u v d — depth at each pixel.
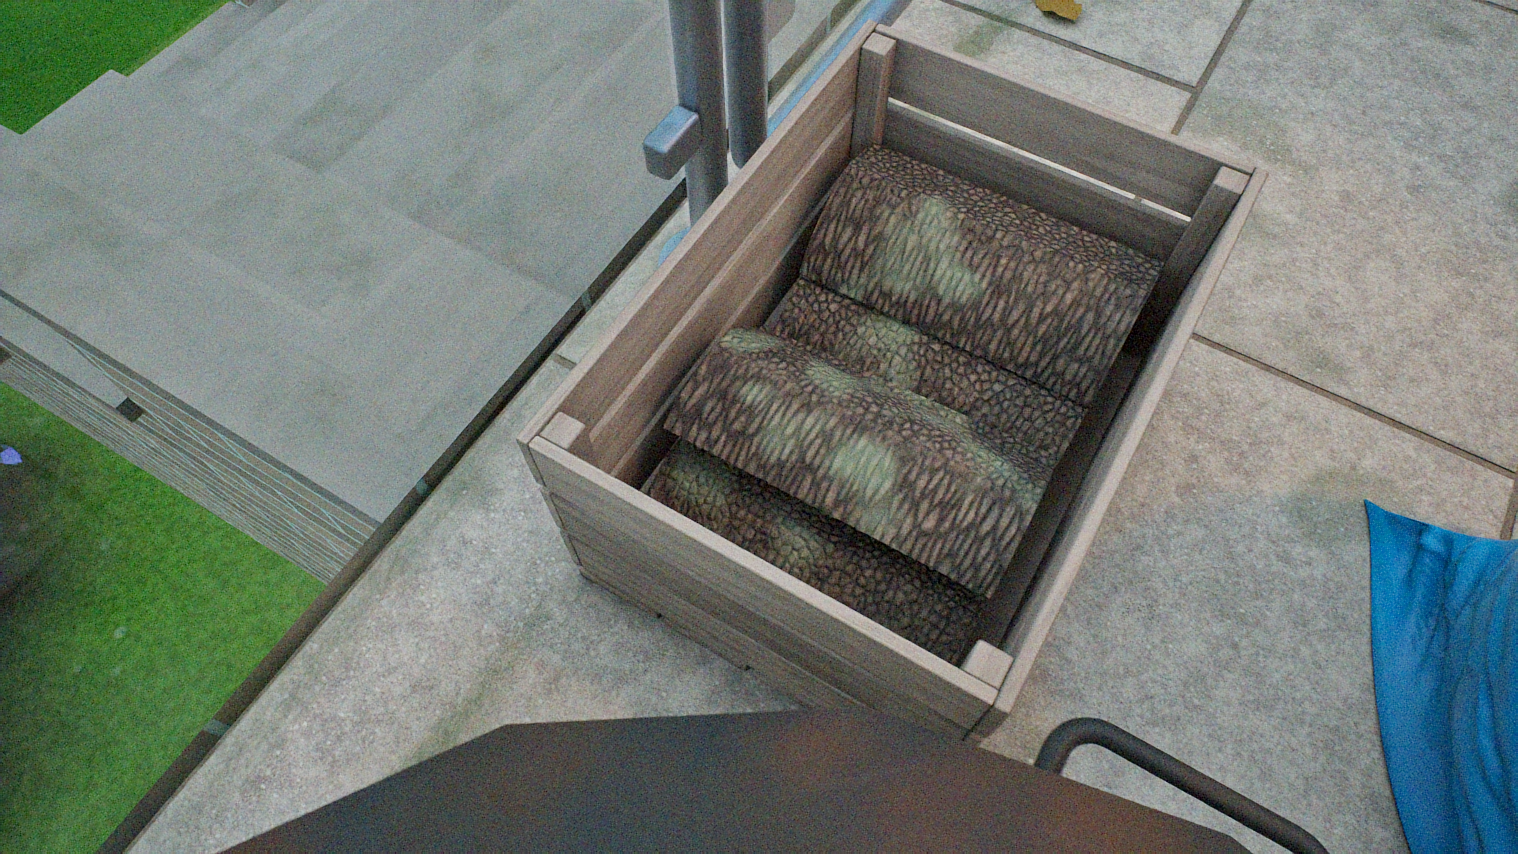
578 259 1.114
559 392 0.572
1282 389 0.827
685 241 0.628
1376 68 1.024
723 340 0.696
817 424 0.657
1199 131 0.979
